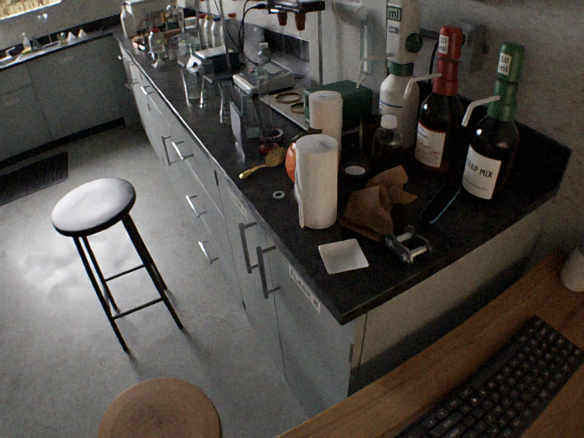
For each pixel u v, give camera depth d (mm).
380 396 565
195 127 1044
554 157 713
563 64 629
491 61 791
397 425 523
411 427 506
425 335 746
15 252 2038
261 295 1089
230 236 1189
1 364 1410
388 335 645
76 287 1797
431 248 576
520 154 796
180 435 793
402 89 789
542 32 641
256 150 909
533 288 703
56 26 3013
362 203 669
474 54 785
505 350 587
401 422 526
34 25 2895
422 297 630
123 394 874
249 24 1850
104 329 1587
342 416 544
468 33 762
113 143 3115
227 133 996
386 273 575
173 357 1472
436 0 854
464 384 550
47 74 2755
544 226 816
